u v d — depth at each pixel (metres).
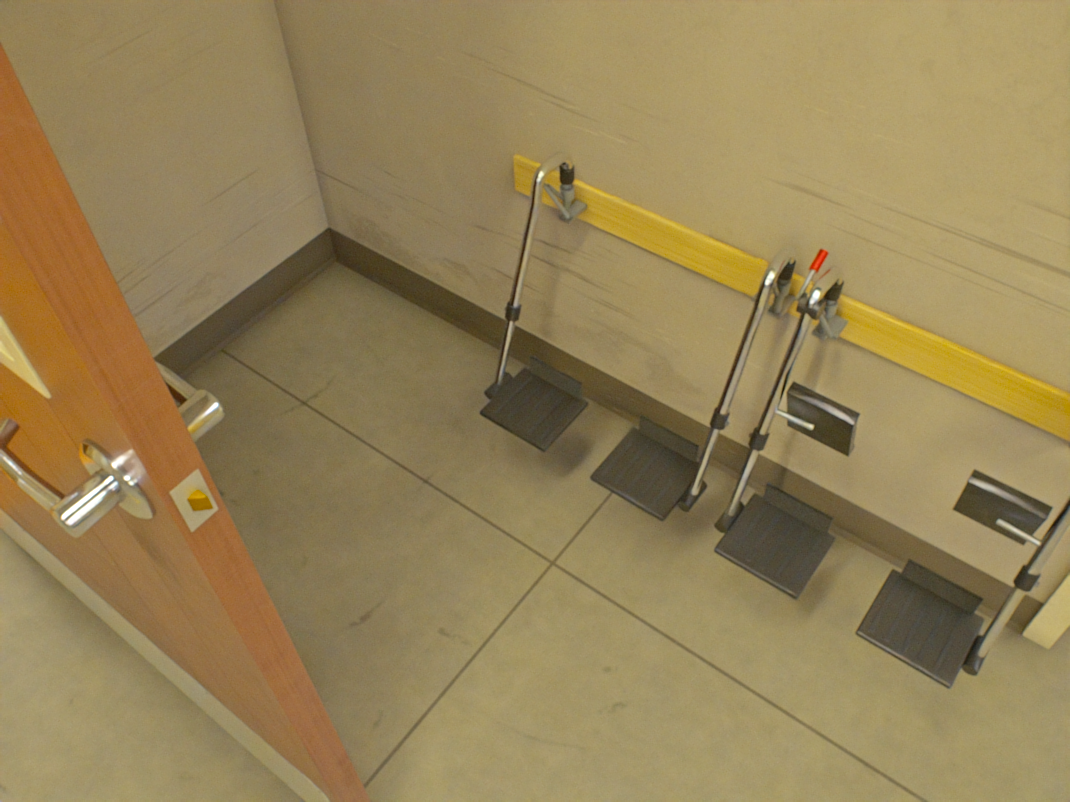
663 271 1.745
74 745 1.662
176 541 0.823
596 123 1.615
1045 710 1.652
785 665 1.721
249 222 2.183
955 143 1.241
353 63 1.924
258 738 1.405
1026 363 1.385
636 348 1.940
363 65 1.908
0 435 0.823
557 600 1.821
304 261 2.390
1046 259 1.264
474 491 1.991
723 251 1.604
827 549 1.555
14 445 1.071
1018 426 1.466
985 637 1.404
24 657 1.774
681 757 1.619
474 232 2.034
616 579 1.846
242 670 1.069
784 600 1.806
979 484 1.303
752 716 1.662
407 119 1.931
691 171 1.552
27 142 0.527
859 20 1.217
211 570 0.842
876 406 1.626
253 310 2.319
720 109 1.439
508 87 1.692
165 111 1.866
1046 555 1.308
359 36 1.858
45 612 1.835
